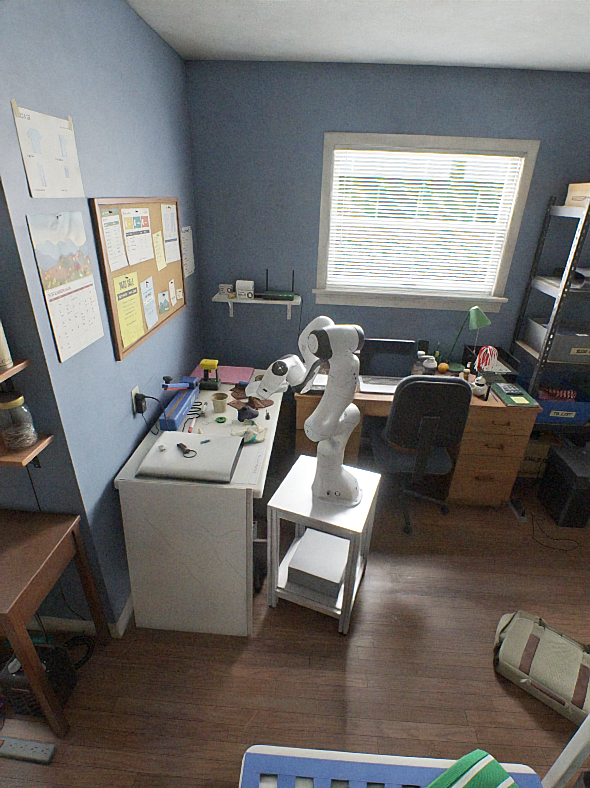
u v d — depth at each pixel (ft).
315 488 5.614
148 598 5.811
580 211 6.838
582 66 6.641
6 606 3.689
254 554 6.302
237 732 4.848
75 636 5.836
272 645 5.834
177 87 6.950
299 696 5.234
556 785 2.654
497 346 9.220
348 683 5.396
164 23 5.629
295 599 6.048
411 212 8.147
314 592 6.087
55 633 5.861
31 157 3.571
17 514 4.748
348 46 6.314
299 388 5.848
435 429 6.782
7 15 3.168
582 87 7.021
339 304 8.973
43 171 3.742
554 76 6.981
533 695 5.264
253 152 7.804
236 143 7.753
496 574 7.067
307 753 2.728
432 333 9.180
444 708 5.145
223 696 5.203
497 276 8.546
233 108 7.500
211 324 9.399
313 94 7.331
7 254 3.523
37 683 4.200
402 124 7.454
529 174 7.634
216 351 9.690
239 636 5.938
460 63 6.862
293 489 5.730
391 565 7.190
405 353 8.278
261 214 8.292
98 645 5.733
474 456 8.025
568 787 4.422
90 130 4.458
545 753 4.715
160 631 5.961
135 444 6.137
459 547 7.606
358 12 5.112
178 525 5.371
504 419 7.623
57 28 3.778
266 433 6.428
